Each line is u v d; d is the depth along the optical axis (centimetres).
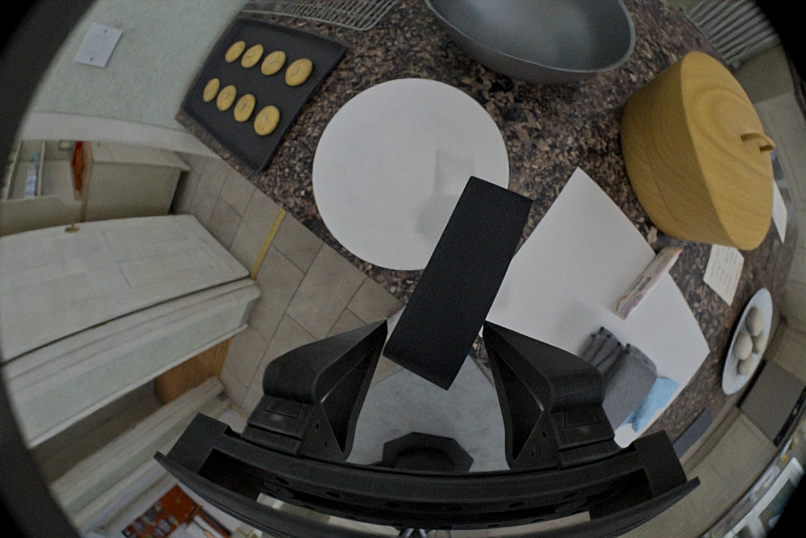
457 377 44.6
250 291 146.2
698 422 26.0
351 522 115.9
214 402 178.8
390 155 33.3
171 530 259.1
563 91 26.2
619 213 27.6
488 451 46.3
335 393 10.8
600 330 31.3
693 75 8.4
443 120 30.7
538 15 22.8
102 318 59.9
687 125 11.3
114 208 106.3
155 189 133.5
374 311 138.9
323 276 142.2
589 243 29.7
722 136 8.5
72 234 64.0
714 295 23.3
